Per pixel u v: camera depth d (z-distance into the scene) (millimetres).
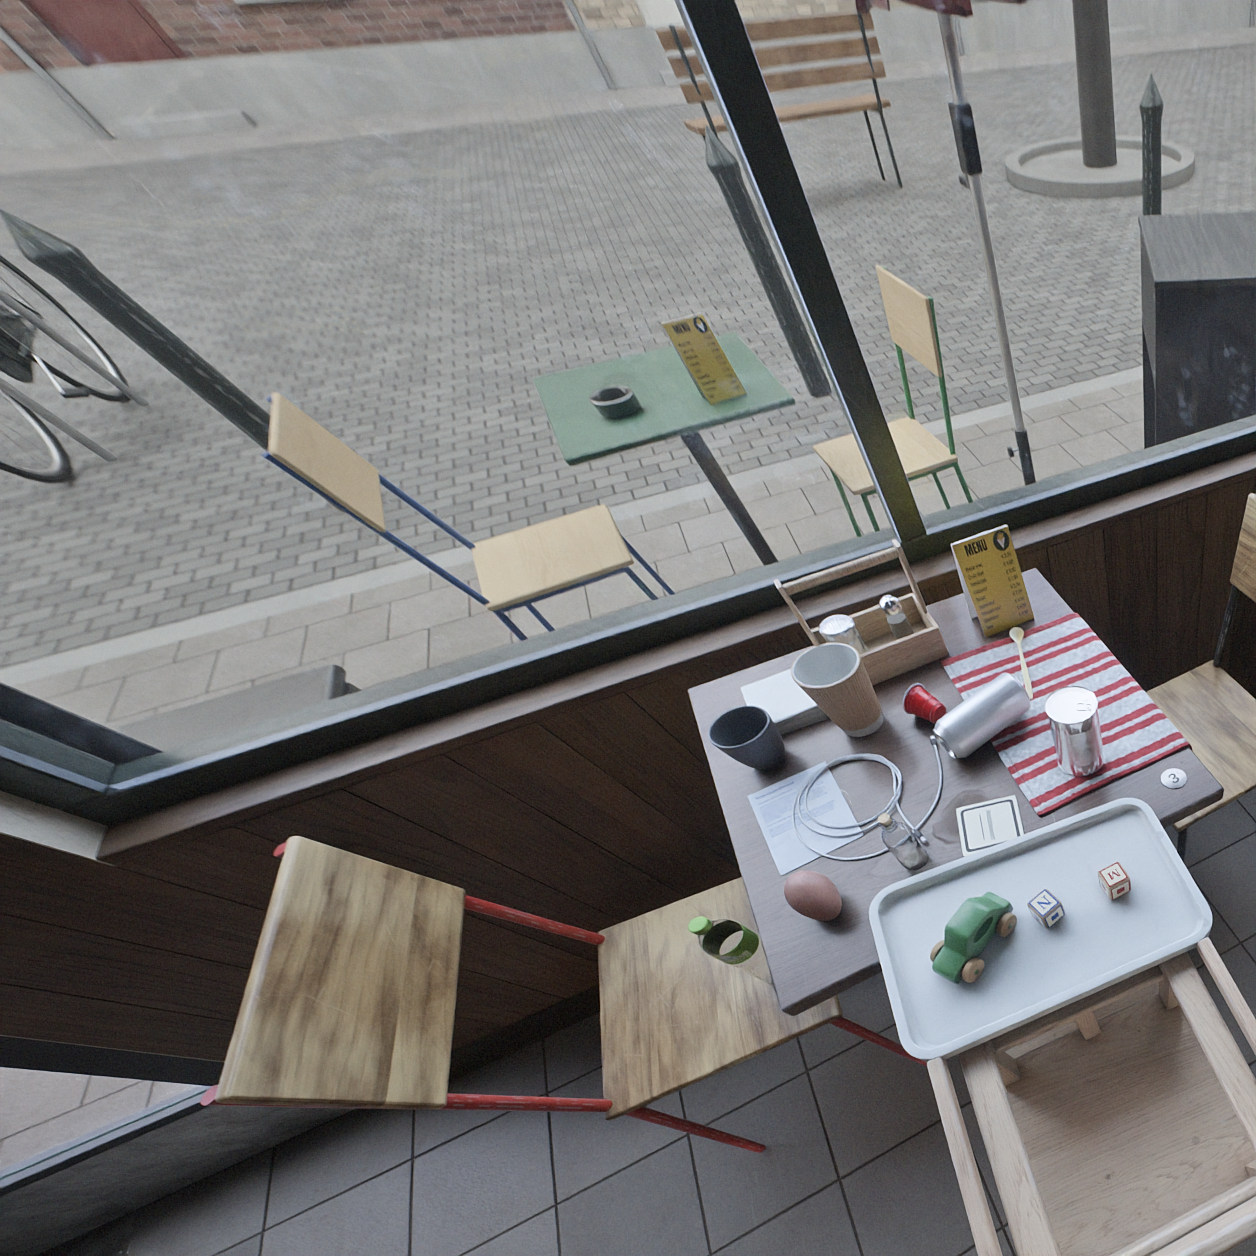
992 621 969
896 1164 1261
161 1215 1223
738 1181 1246
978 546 882
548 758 938
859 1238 1192
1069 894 717
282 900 643
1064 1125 752
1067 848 751
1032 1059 794
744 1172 1255
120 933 822
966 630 991
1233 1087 612
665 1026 937
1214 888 1597
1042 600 1030
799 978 679
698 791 1121
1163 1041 805
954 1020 639
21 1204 1076
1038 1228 550
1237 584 1169
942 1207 1219
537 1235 1199
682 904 1048
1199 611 1461
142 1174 1157
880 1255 1177
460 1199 1233
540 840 1033
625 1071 902
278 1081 572
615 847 1120
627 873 1178
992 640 977
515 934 1151
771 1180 1247
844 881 745
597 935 1005
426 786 880
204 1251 1190
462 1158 1273
